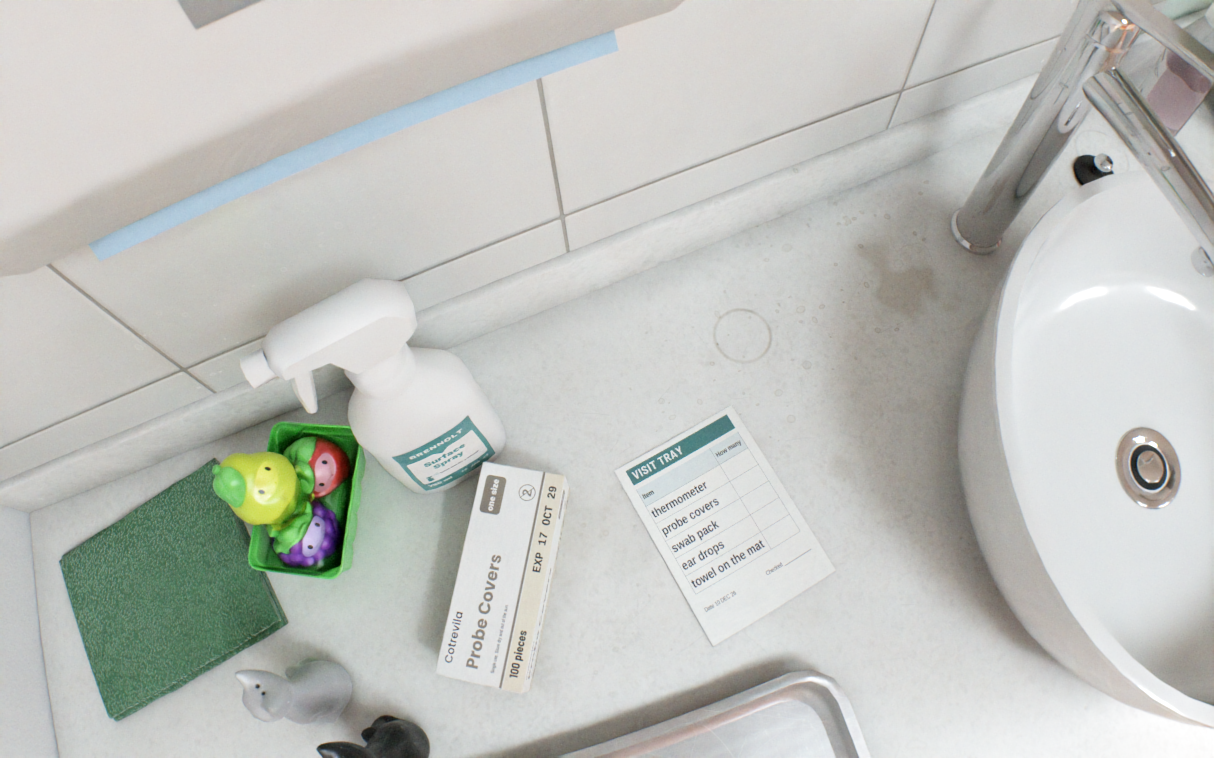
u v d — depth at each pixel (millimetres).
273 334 336
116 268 383
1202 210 331
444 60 206
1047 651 377
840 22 433
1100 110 382
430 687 472
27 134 155
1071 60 383
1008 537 364
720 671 453
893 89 521
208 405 533
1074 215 437
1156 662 368
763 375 550
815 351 553
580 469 535
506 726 454
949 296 557
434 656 483
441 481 514
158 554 527
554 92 403
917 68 508
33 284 365
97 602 513
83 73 149
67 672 498
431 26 180
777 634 459
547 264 552
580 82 403
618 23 244
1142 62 628
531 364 580
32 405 455
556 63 275
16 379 425
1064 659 350
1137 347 484
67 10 135
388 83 207
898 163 611
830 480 504
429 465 480
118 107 162
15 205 171
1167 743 363
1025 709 402
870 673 436
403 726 437
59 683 494
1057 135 431
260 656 494
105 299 400
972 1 458
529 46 231
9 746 422
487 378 580
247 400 545
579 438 547
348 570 519
